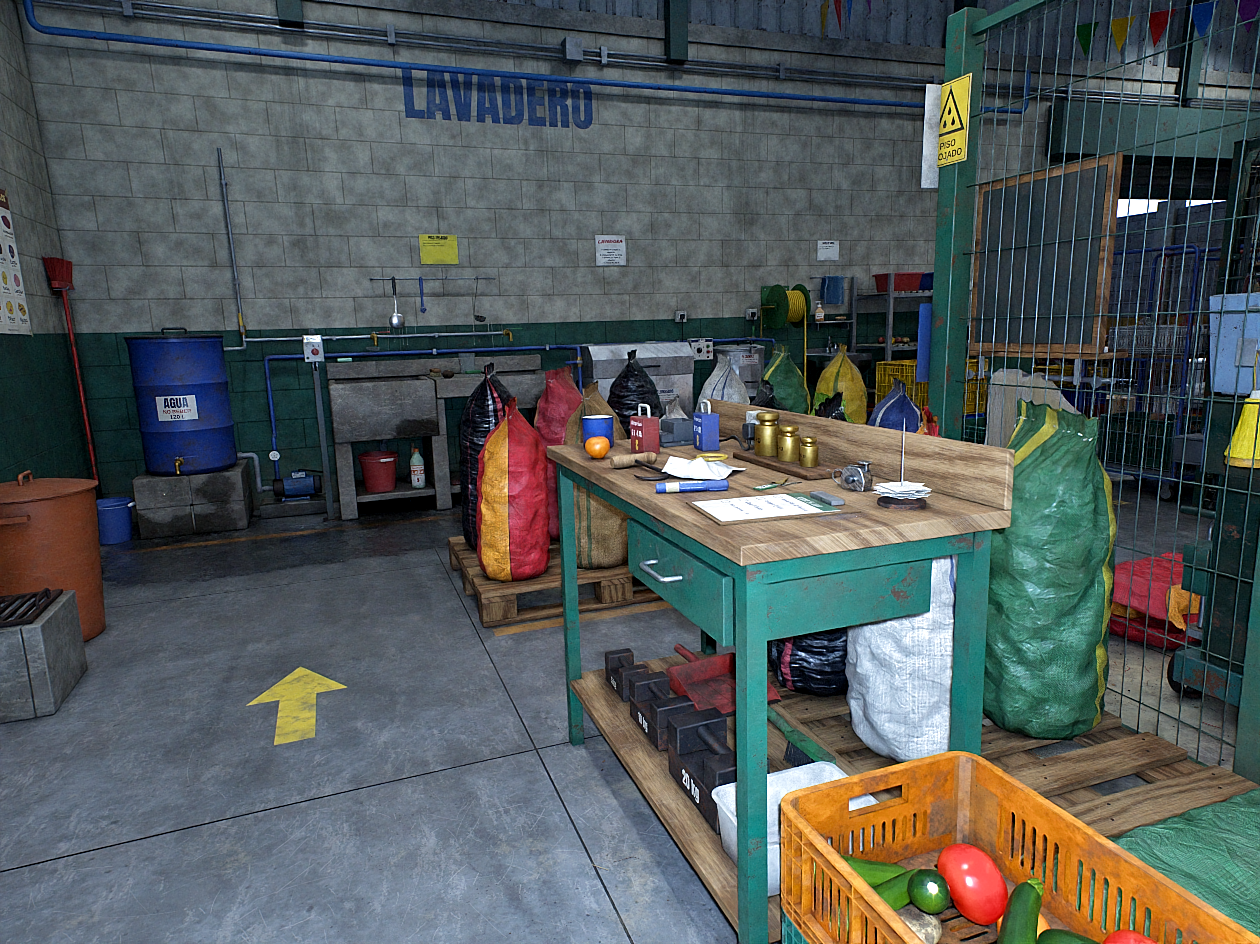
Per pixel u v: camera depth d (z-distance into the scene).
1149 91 7.578
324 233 5.320
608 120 5.855
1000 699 1.984
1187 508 2.359
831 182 6.578
